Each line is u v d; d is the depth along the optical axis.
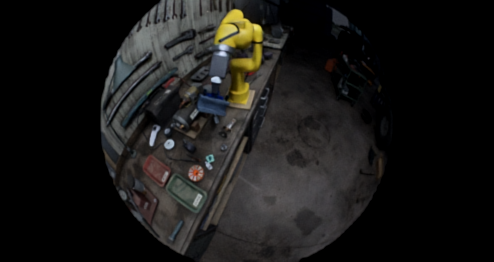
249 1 1.496
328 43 6.439
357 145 1.576
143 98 0.587
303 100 2.244
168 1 0.335
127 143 0.543
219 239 0.885
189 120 0.606
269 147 1.640
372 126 1.829
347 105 2.221
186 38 0.769
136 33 0.310
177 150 0.609
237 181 1.357
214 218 0.969
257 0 1.877
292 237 0.872
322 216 0.986
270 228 0.989
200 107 0.380
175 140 0.648
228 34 0.316
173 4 0.427
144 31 0.377
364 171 1.197
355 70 1.646
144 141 0.628
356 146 1.566
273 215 1.092
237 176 1.274
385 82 1.367
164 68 0.722
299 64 3.287
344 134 1.738
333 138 1.699
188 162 0.570
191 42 0.867
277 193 1.258
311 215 1.030
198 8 0.696
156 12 0.340
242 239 0.903
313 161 1.486
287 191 1.265
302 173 1.394
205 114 0.694
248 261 0.645
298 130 1.809
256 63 0.616
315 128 1.829
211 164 0.570
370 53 2.246
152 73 0.633
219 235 0.923
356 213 0.761
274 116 1.981
